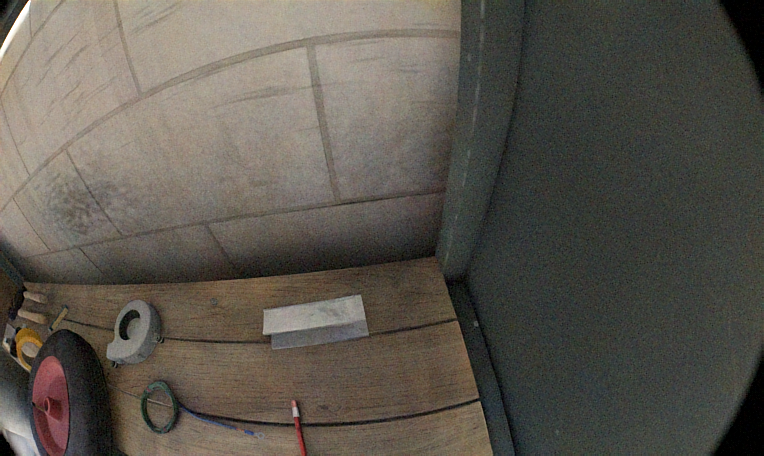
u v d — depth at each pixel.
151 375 0.282
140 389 0.259
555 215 0.181
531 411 0.200
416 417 0.253
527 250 0.229
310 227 0.453
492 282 0.314
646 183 0.086
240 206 0.405
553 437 0.149
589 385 0.125
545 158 0.183
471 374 0.283
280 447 0.229
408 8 0.228
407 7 0.227
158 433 0.206
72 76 0.170
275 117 0.310
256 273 0.534
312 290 0.399
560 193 0.171
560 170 0.166
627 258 0.105
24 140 0.175
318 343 0.332
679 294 0.060
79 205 0.331
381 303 0.375
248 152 0.339
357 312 0.328
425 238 0.508
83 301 0.374
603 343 0.120
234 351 0.327
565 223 0.169
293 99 0.296
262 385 0.291
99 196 0.332
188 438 0.219
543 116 0.172
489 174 0.268
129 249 0.441
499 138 0.236
